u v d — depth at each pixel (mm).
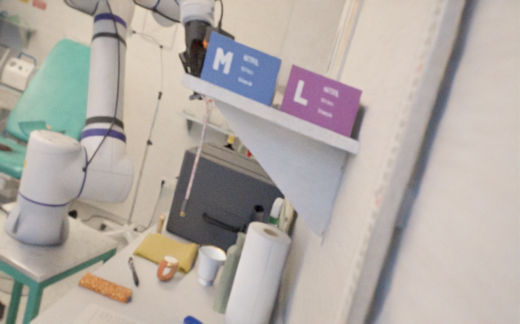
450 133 293
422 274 274
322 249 708
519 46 228
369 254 325
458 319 213
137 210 3897
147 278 1064
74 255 1281
